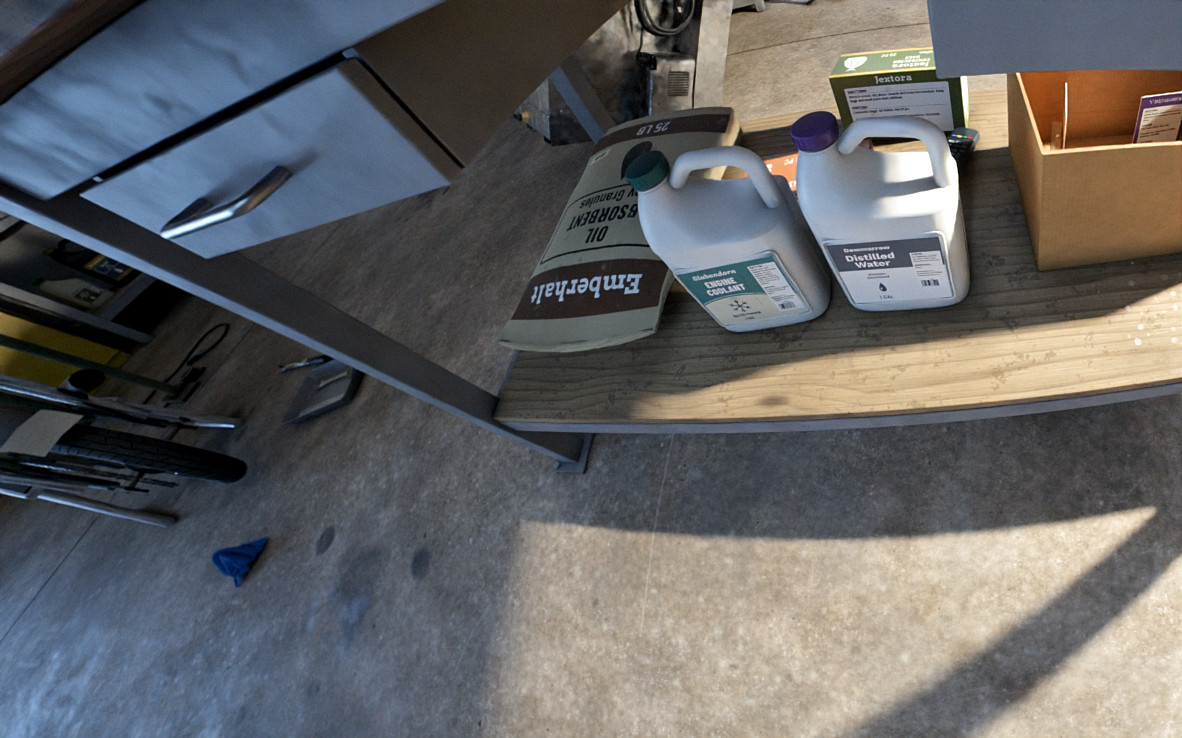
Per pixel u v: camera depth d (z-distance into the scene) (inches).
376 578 17.45
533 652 17.95
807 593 23.54
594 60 34.71
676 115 30.98
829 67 58.60
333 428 23.50
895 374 23.10
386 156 5.61
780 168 28.33
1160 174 22.17
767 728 18.39
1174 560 25.44
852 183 18.84
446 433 25.75
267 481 18.75
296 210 5.52
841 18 69.01
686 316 24.64
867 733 18.98
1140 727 19.61
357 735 11.30
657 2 38.13
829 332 24.40
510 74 8.21
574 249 22.77
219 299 6.58
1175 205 24.29
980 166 32.35
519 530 22.55
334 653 13.52
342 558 17.39
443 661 15.81
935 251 21.28
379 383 27.33
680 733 17.26
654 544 23.97
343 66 4.08
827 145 17.49
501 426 20.01
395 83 5.14
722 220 18.85
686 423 21.45
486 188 46.43
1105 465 29.13
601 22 11.56
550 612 19.78
